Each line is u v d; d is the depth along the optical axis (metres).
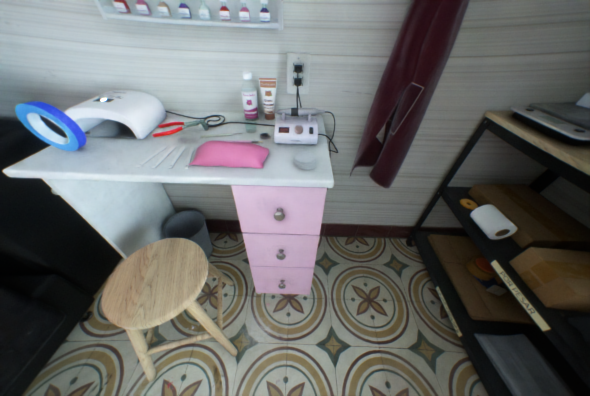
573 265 0.637
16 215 0.772
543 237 0.757
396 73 0.671
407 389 0.842
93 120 0.702
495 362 0.802
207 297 1.073
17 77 0.800
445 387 0.852
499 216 0.781
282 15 0.623
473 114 0.834
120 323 0.581
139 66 0.752
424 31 0.606
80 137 0.585
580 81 0.764
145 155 0.605
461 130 0.879
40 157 0.584
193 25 0.671
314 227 0.689
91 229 1.022
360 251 1.286
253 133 0.712
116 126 0.712
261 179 0.539
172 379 0.849
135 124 0.635
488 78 0.752
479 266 1.006
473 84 0.765
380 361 0.900
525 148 0.671
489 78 0.752
